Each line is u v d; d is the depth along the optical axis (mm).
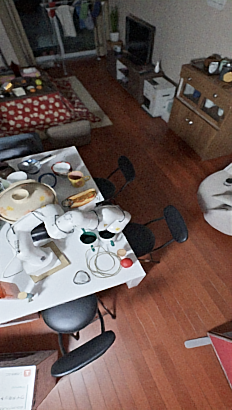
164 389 1249
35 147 2237
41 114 2794
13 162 1471
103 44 4062
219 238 1812
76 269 1015
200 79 1875
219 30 1941
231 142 2206
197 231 1857
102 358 1344
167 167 2330
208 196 1613
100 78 3633
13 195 1001
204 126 2076
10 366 1036
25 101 2630
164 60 2817
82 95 3287
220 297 1536
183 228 1154
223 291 1560
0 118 2652
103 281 979
